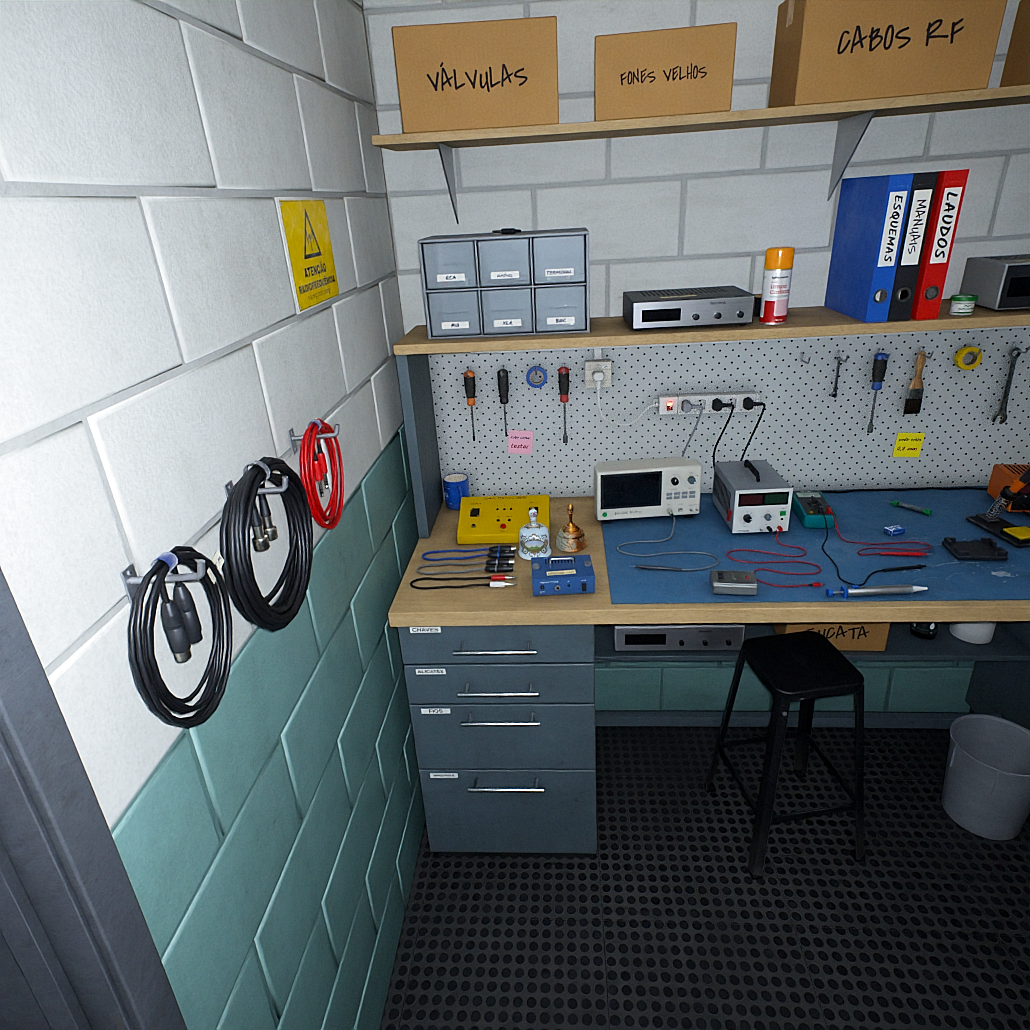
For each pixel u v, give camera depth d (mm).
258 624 927
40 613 622
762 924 1819
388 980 1714
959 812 2052
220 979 921
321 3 1407
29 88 632
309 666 1239
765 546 1812
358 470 1551
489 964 1759
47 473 634
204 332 909
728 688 2501
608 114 1562
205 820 887
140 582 738
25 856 632
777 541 1820
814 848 2015
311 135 1322
